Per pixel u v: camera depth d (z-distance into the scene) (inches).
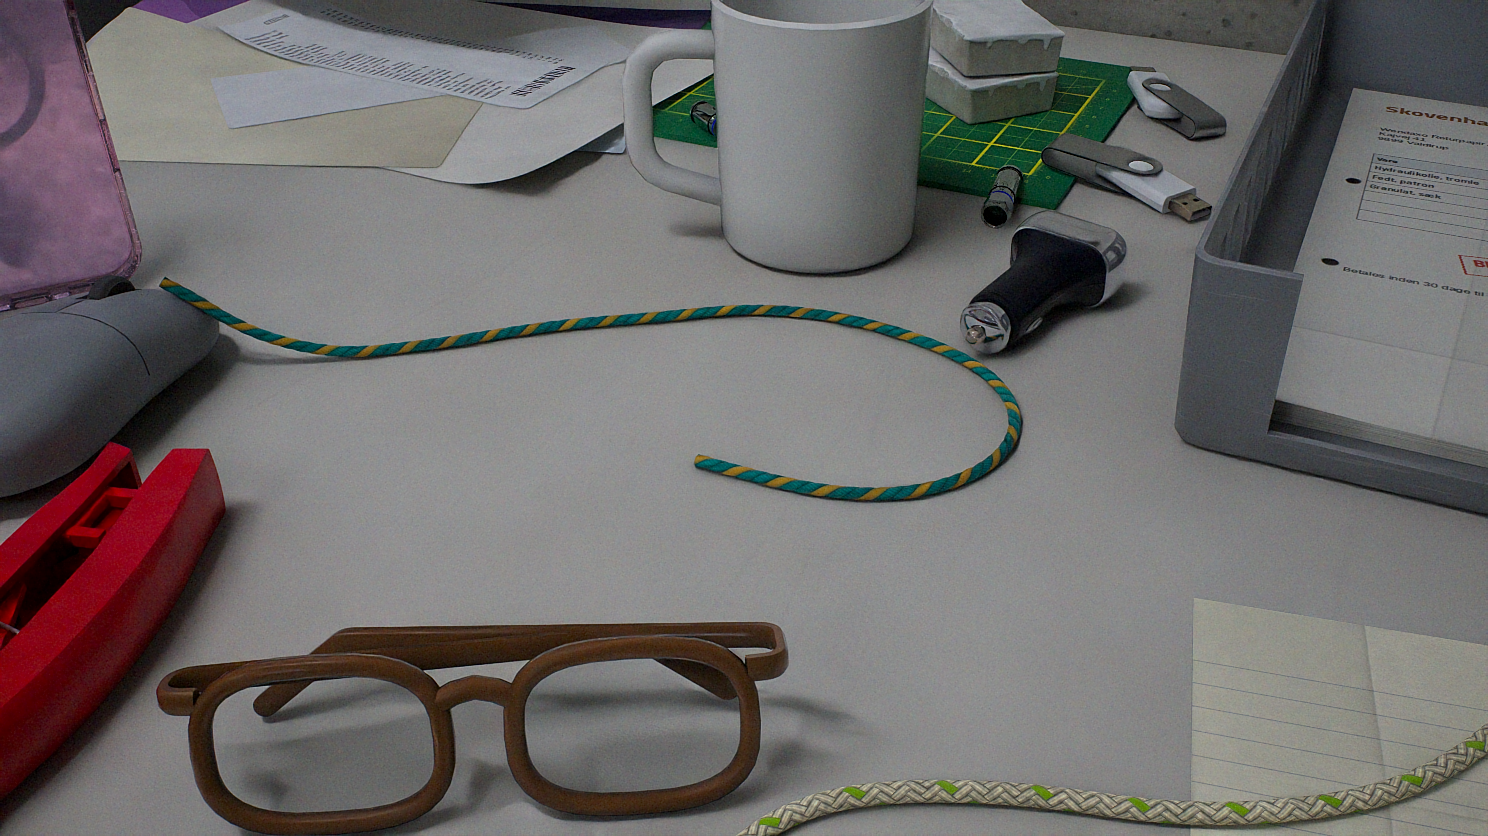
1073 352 18.44
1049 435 16.80
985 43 24.32
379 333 19.05
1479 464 15.89
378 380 18.02
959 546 15.02
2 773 11.87
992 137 24.45
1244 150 17.63
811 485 15.73
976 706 13.02
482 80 27.15
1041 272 18.57
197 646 13.81
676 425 17.06
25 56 18.48
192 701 11.36
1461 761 12.15
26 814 12.04
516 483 16.08
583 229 21.74
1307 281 19.28
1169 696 13.10
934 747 12.59
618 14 30.93
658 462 16.40
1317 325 18.20
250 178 23.54
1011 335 18.19
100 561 13.59
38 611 14.11
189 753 11.49
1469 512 15.44
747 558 14.89
